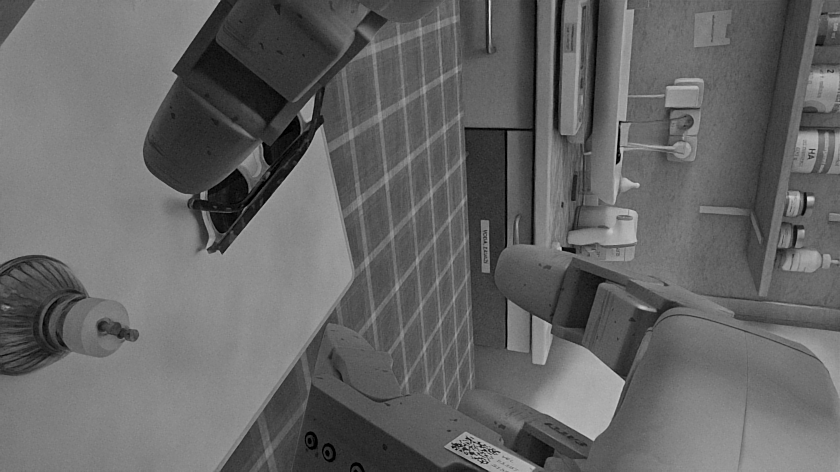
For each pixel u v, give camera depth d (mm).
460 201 847
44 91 249
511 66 992
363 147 543
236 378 389
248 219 352
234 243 375
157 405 325
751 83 1379
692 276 1600
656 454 87
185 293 338
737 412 92
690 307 147
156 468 328
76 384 276
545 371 1408
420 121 672
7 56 234
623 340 156
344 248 516
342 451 114
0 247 238
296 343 455
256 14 107
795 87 1158
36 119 247
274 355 428
